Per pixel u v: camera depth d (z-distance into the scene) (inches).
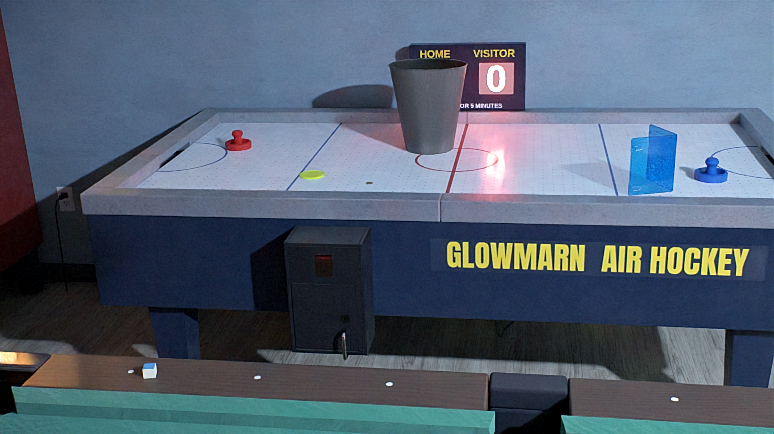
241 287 105.84
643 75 134.27
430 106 118.26
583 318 100.31
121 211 104.66
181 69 145.40
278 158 122.14
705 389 61.95
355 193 101.31
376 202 99.24
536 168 113.53
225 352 135.07
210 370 66.85
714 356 128.75
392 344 135.43
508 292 100.66
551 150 120.86
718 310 97.49
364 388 63.60
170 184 112.89
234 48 142.79
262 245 103.51
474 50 132.98
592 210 95.66
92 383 65.77
